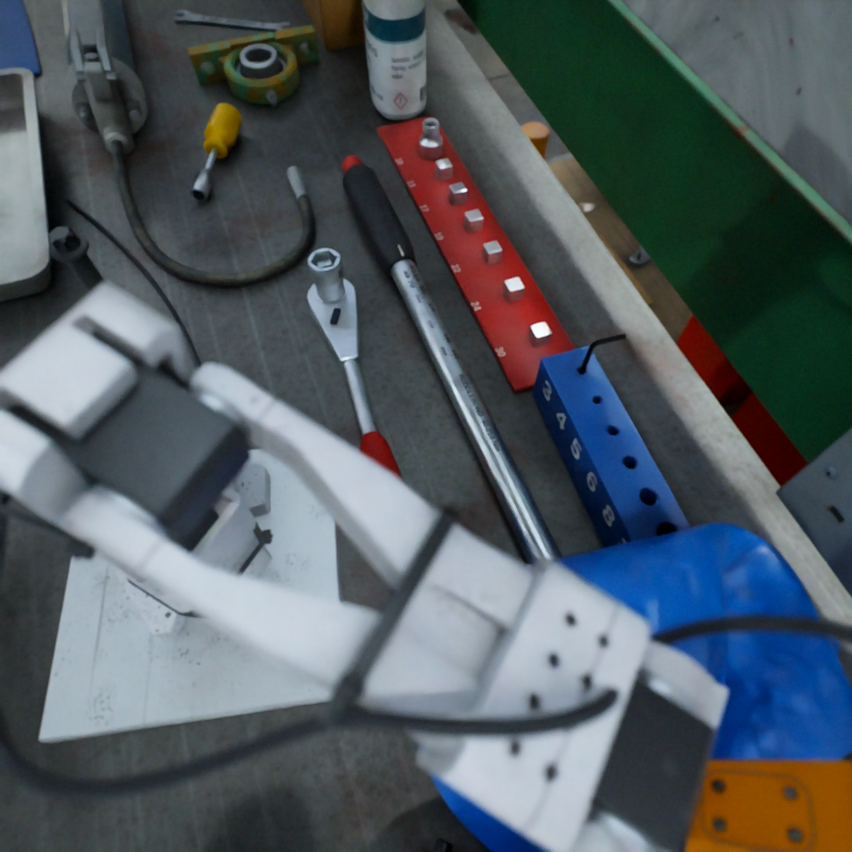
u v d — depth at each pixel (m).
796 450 1.018
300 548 0.381
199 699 0.338
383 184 0.574
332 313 0.470
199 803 0.325
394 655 0.138
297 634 0.137
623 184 0.430
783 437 1.037
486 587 0.146
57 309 0.498
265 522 0.390
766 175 0.312
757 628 0.143
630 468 0.386
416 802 0.325
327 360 0.471
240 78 0.618
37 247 0.491
